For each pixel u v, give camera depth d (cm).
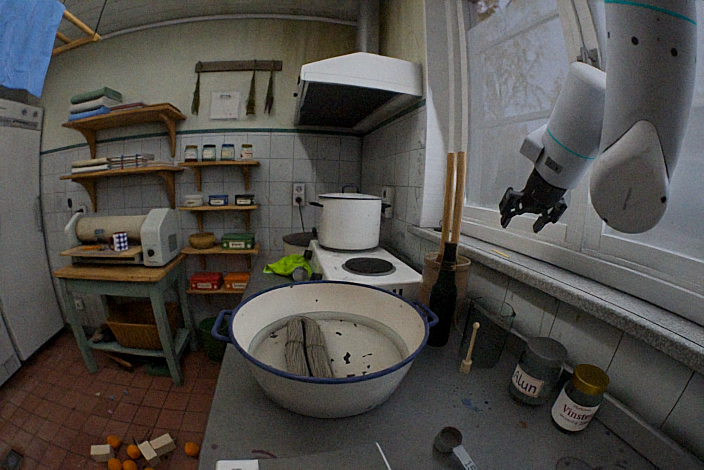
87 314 146.8
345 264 81.8
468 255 66.3
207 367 151.8
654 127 12.1
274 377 31.2
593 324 32.6
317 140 164.5
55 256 131.0
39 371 89.5
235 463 23.1
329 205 96.8
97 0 68.5
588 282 39.5
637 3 6.8
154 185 145.3
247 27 135.5
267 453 27.0
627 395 22.6
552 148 32.1
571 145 28.7
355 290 61.3
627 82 12.6
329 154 168.2
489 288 61.7
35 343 100.4
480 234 78.9
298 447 28.6
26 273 102.0
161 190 147.3
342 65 82.4
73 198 128.8
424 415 34.9
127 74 121.7
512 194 43.9
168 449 82.7
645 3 6.1
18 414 50.8
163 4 99.1
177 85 134.4
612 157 17.3
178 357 134.4
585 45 35.1
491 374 43.3
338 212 95.5
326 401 31.7
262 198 164.6
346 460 25.1
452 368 46.3
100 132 125.8
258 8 127.0
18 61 26.2
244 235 154.0
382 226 138.1
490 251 63.6
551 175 34.5
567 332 38.0
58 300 136.9
